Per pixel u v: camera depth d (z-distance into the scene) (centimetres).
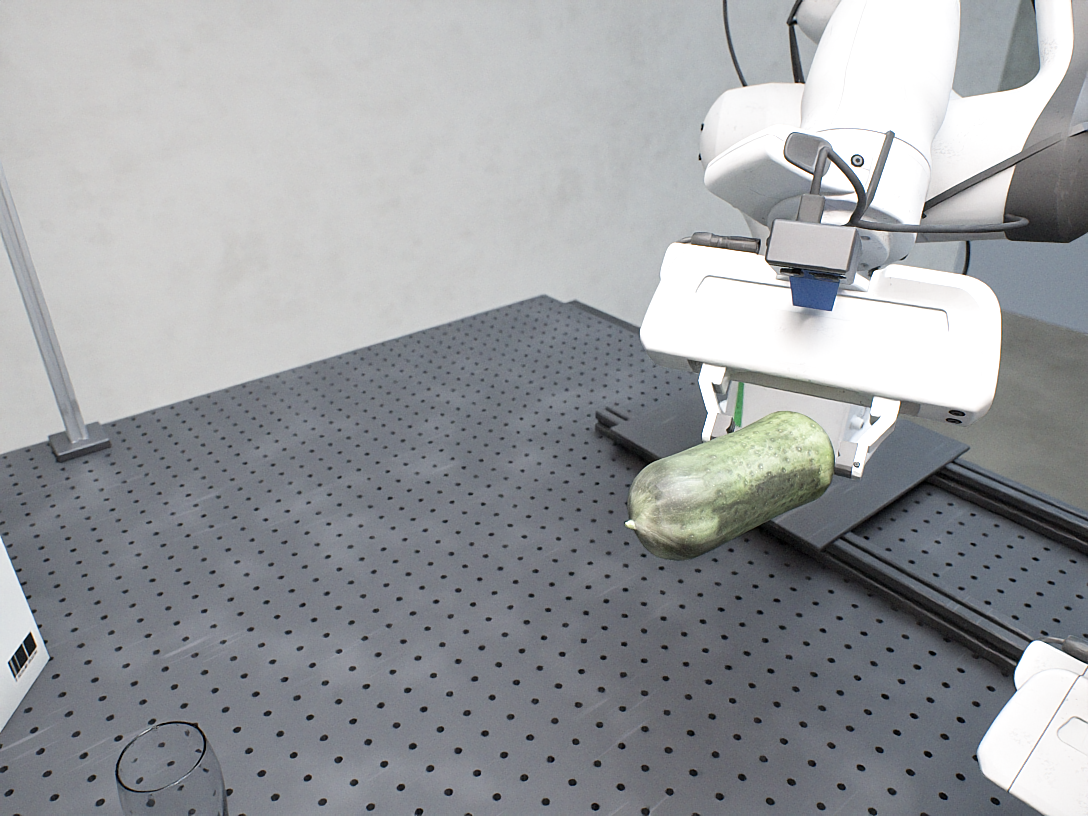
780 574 79.3
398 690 67.0
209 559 82.1
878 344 45.6
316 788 59.1
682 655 70.2
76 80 119.3
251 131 137.3
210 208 137.9
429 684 67.6
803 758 61.0
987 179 51.0
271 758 61.4
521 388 114.6
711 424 48.4
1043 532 84.2
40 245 124.3
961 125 52.0
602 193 192.3
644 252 209.0
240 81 133.3
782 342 47.5
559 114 175.9
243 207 141.2
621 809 57.4
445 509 89.3
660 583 78.3
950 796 58.1
